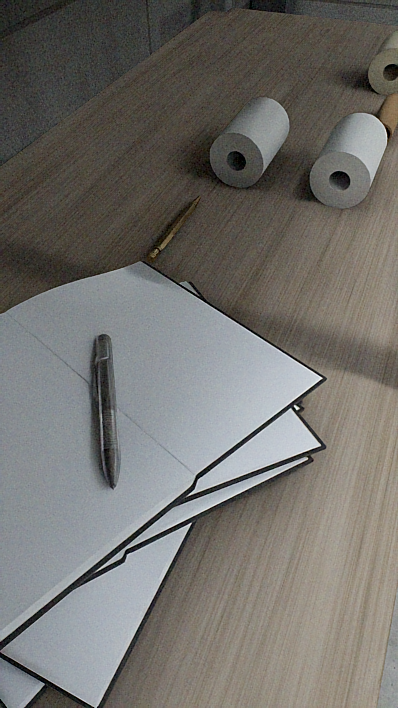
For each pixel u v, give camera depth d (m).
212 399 0.366
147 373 0.377
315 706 0.304
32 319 0.411
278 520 0.379
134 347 0.397
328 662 0.318
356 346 0.493
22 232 0.621
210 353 0.409
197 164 0.725
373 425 0.433
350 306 0.530
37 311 0.418
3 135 0.787
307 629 0.331
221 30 1.099
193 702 0.305
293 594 0.345
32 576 0.262
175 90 0.894
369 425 0.433
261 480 0.364
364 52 1.005
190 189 0.681
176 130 0.794
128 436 0.337
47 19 0.803
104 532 0.283
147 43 1.086
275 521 0.379
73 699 0.289
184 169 0.716
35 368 0.372
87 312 0.423
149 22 1.070
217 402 0.364
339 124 0.668
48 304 0.425
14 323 0.409
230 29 1.103
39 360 0.380
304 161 0.727
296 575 0.353
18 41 0.762
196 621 0.335
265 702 0.305
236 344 0.426
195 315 0.449
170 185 0.689
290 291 0.546
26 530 0.280
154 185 0.689
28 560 0.268
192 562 0.360
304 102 0.856
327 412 0.442
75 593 0.318
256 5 1.528
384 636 0.328
